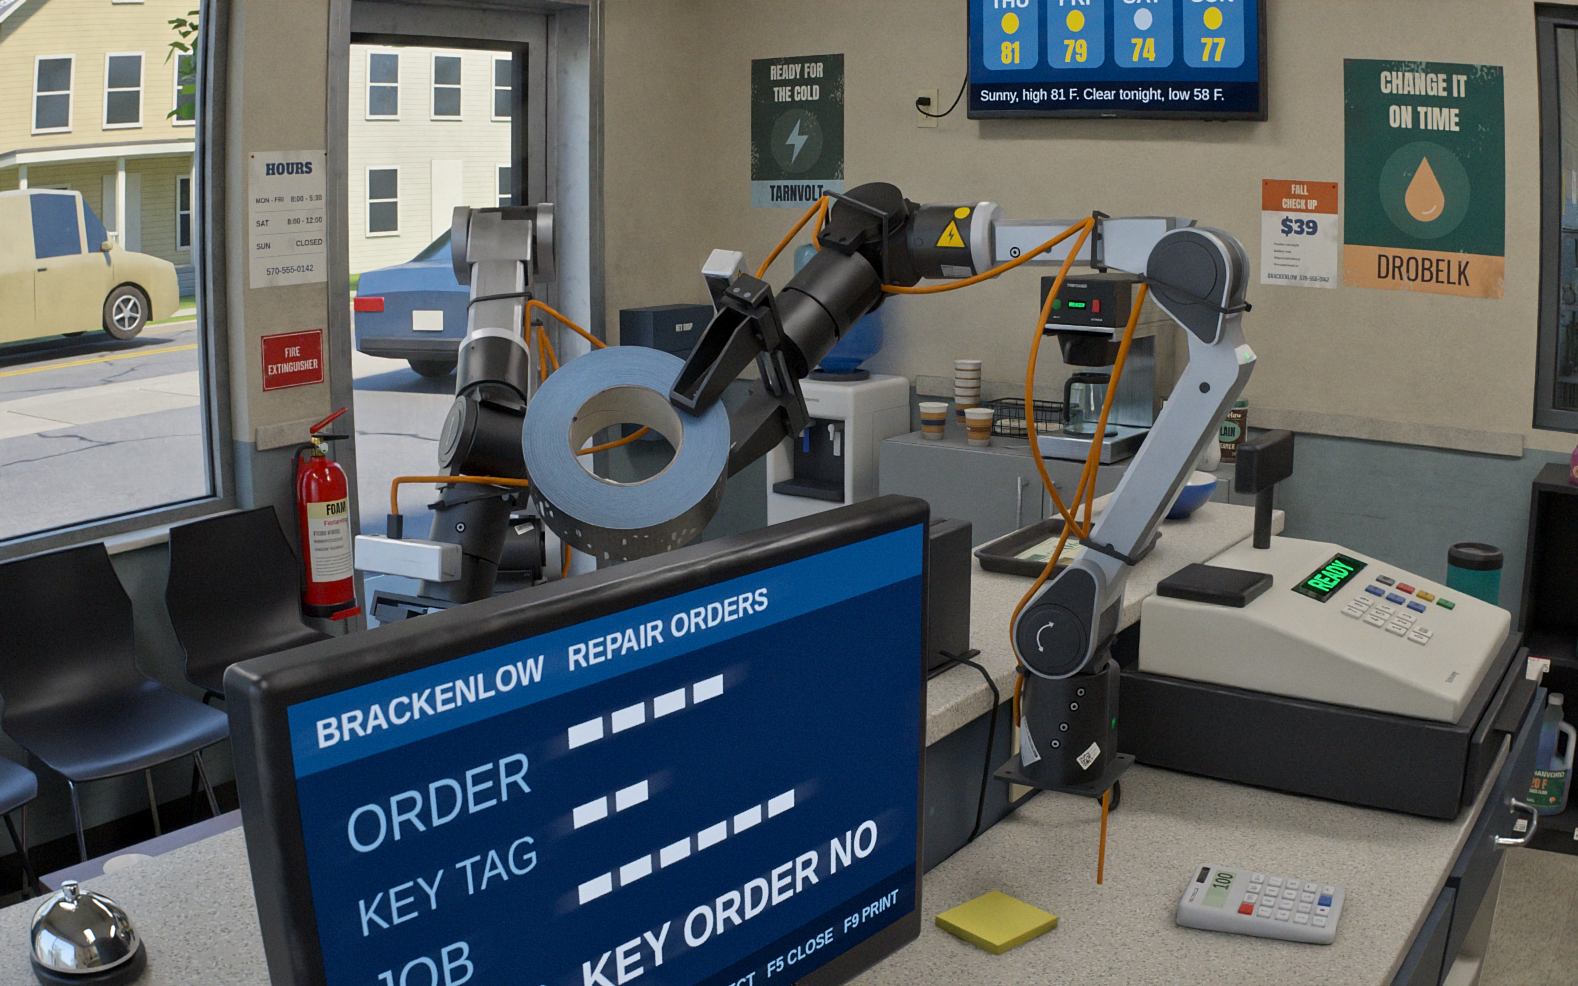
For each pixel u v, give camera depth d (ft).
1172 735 5.186
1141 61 12.540
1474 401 11.574
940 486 12.993
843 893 3.086
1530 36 10.700
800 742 2.903
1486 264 11.312
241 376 11.393
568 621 2.381
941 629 4.611
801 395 3.666
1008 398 13.913
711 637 2.659
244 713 1.951
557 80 14.421
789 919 2.946
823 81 14.740
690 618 2.609
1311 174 12.084
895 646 3.123
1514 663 5.378
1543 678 11.465
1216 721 5.079
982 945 3.969
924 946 3.990
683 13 15.283
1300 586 5.379
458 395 3.738
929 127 14.149
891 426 14.462
